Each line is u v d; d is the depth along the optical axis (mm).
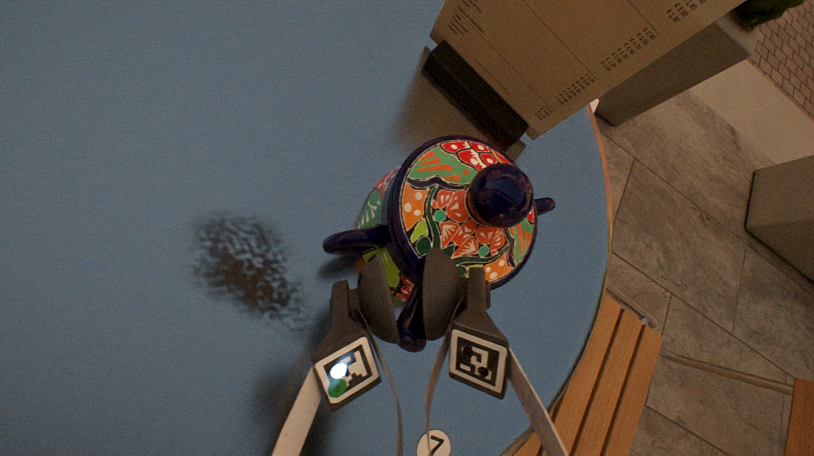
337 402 101
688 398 1271
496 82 287
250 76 250
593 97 242
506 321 278
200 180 227
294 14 270
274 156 245
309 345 229
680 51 1042
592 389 633
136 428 193
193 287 214
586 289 310
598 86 233
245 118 243
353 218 254
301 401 89
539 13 222
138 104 223
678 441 1220
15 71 206
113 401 192
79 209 203
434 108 294
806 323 1575
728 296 1443
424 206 168
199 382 206
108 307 199
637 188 1392
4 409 178
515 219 145
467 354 99
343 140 263
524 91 276
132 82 225
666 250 1378
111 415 191
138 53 229
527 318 285
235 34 252
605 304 667
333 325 106
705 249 1452
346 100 270
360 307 125
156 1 239
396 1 303
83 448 184
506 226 149
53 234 197
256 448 209
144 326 203
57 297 193
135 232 210
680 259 1394
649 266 1333
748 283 1499
